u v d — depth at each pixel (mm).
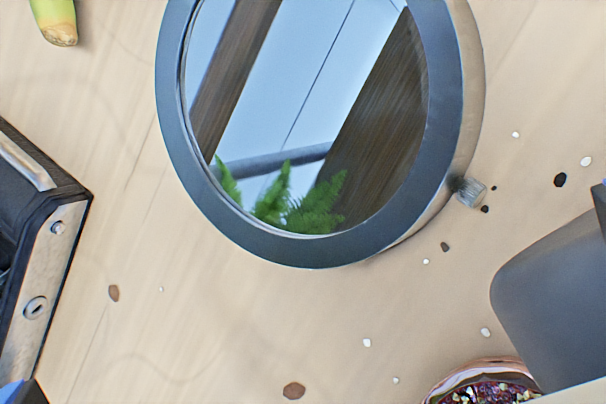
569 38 221
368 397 278
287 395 297
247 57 263
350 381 281
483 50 235
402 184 235
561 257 144
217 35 268
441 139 226
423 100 230
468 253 248
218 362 316
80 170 343
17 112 360
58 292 360
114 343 349
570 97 223
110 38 320
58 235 336
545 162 230
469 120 227
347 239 249
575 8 219
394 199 238
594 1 216
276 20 254
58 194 327
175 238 318
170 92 281
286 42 253
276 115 260
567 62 222
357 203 248
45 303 353
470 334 252
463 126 224
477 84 229
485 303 248
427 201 232
